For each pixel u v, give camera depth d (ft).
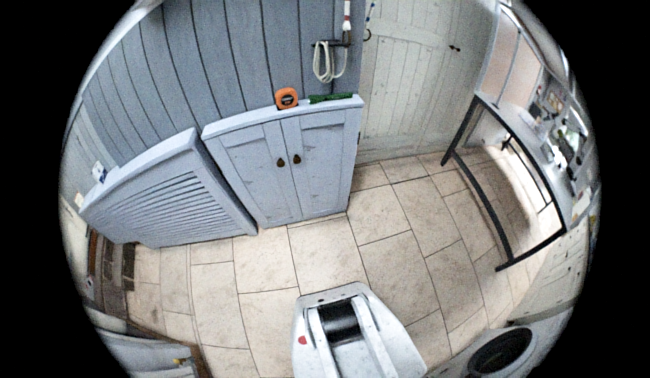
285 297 3.028
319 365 1.472
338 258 3.489
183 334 2.144
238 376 1.853
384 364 1.114
